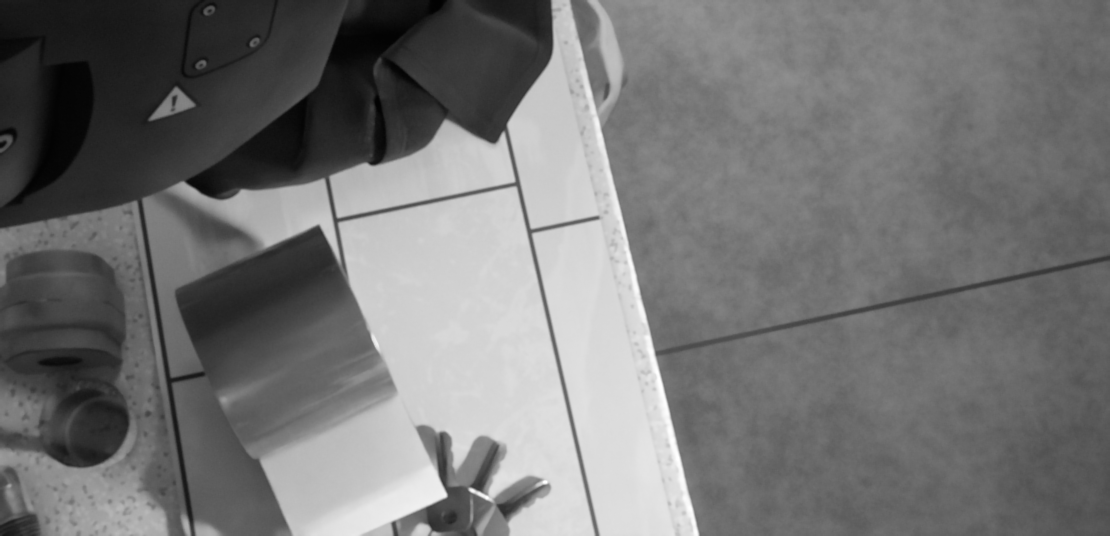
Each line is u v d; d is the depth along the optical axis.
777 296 1.717
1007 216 1.744
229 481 0.761
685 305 1.714
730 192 1.747
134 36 0.313
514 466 0.764
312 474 0.741
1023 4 1.810
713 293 1.717
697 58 1.788
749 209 1.743
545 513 0.758
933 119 1.773
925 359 1.701
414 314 0.783
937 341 1.707
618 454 0.766
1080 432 1.683
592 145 0.810
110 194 0.359
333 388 0.701
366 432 0.746
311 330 0.690
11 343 0.740
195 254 0.790
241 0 0.322
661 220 1.738
